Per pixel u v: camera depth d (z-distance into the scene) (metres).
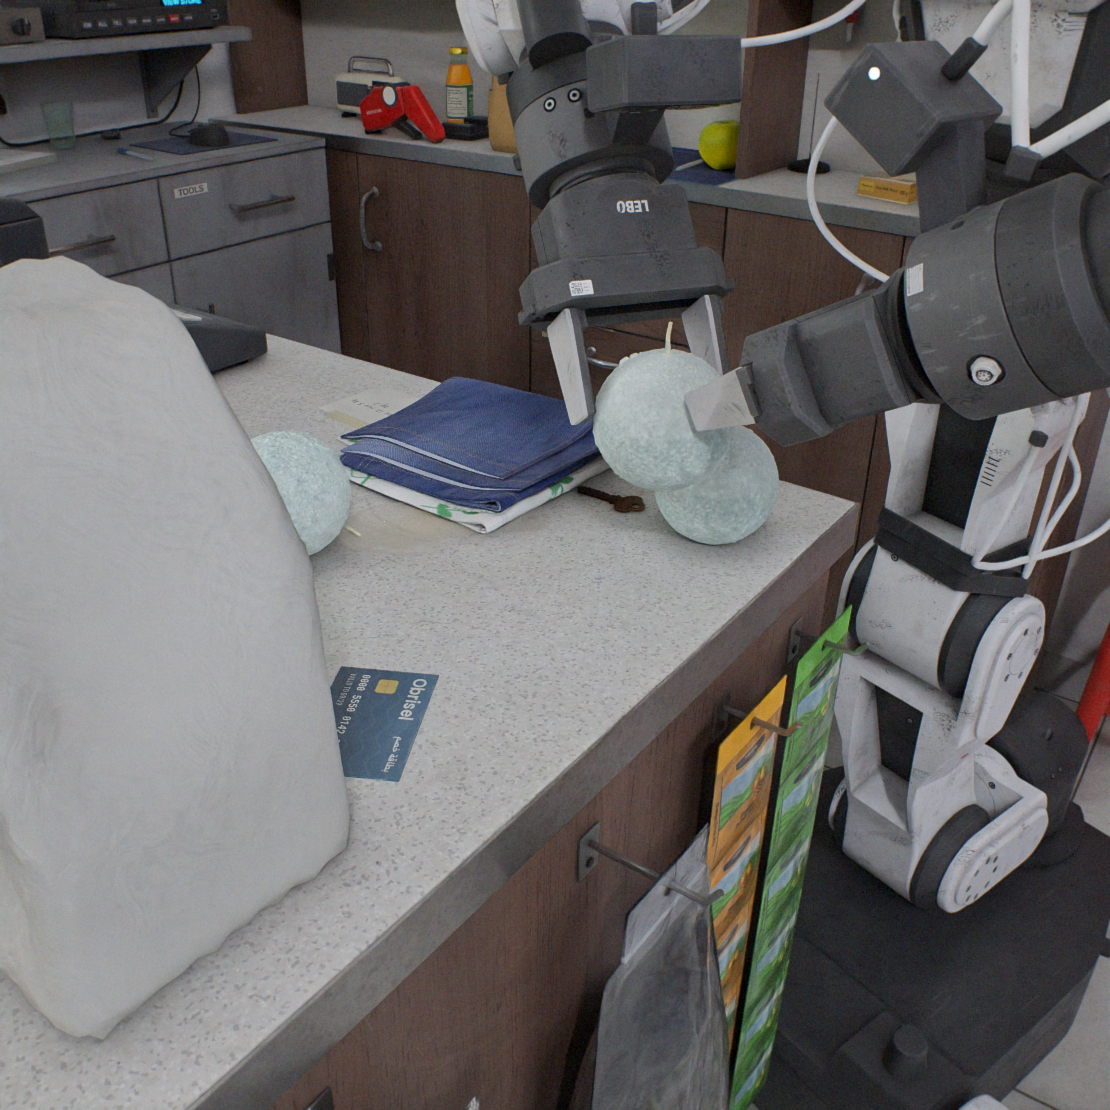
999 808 1.365
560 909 0.575
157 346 0.388
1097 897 1.405
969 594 1.072
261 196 2.078
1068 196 0.418
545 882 0.550
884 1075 1.133
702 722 0.662
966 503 1.087
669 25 0.878
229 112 2.478
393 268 2.263
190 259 1.991
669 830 0.672
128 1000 0.385
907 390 0.479
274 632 0.407
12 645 0.340
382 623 0.628
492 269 2.109
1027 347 0.428
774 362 0.488
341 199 2.274
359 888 0.452
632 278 0.607
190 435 0.388
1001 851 1.290
